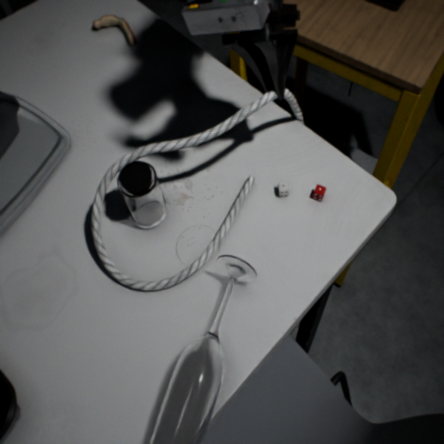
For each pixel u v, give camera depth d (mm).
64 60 736
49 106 681
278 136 641
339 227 560
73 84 706
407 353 1224
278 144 633
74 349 488
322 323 1272
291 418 732
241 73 902
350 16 756
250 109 506
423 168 1551
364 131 1645
